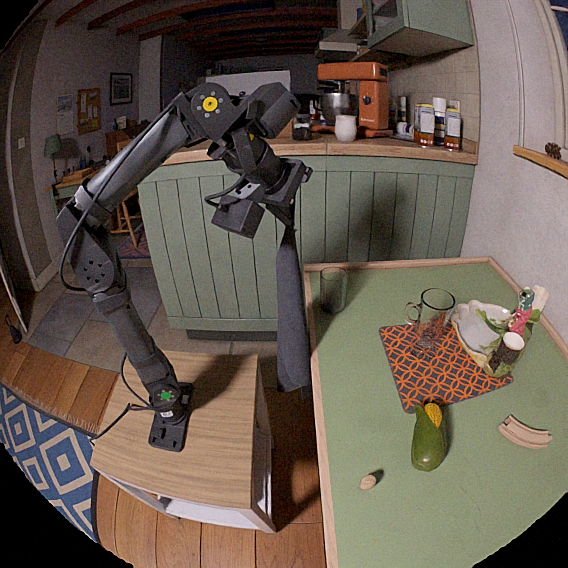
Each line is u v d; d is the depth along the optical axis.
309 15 3.243
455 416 0.441
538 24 0.480
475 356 0.536
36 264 1.646
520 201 0.770
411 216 1.127
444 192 1.087
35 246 1.639
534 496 0.177
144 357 0.411
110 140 2.719
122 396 0.533
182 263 1.178
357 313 0.752
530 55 0.562
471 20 0.743
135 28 2.500
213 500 0.346
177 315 1.293
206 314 1.292
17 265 1.562
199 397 0.572
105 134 2.673
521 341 0.477
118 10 1.636
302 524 0.604
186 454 0.433
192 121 0.327
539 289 0.562
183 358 0.676
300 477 0.791
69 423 0.777
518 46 0.558
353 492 0.332
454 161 1.010
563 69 0.502
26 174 1.439
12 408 0.616
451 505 0.264
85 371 1.104
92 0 1.069
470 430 0.402
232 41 4.592
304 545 0.516
